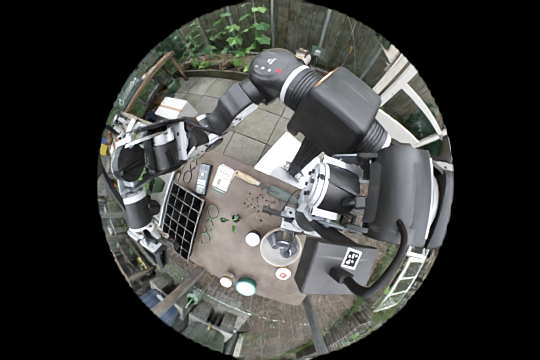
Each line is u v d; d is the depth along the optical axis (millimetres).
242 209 565
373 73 1040
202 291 1161
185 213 526
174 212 518
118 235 900
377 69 928
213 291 1236
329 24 622
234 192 572
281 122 1442
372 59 759
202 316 866
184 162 212
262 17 747
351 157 142
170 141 172
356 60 1013
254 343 1073
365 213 105
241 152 1409
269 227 557
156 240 125
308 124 216
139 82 648
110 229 779
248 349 1012
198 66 1431
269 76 183
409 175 71
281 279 531
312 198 136
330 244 84
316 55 1065
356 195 120
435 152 1107
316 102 154
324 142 226
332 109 146
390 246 1272
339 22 507
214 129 281
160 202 558
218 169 574
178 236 518
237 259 541
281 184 575
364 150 182
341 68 149
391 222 75
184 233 499
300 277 87
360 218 1334
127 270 688
